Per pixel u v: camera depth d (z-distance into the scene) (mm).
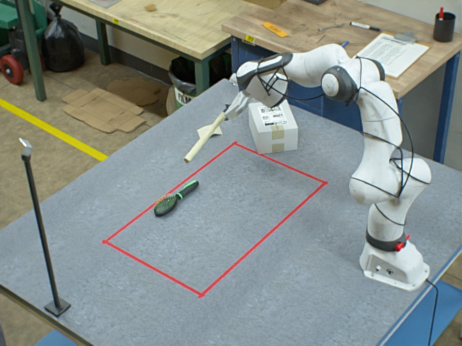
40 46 5646
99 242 2961
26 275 2845
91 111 5000
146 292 2767
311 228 2985
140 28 4113
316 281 2782
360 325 2629
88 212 3089
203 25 4111
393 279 2762
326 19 3802
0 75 5372
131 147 3393
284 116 3346
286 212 3055
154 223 3031
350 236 2946
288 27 3756
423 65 3472
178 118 3543
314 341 2585
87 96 5128
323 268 2828
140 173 3259
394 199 2663
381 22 3765
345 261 2851
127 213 3078
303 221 3015
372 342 2575
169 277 2817
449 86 3763
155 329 2642
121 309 2712
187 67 4507
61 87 5239
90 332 2640
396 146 2574
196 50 3926
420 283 2748
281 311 2684
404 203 2641
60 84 5267
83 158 4662
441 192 3116
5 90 5232
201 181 3210
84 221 3051
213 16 4180
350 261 2850
